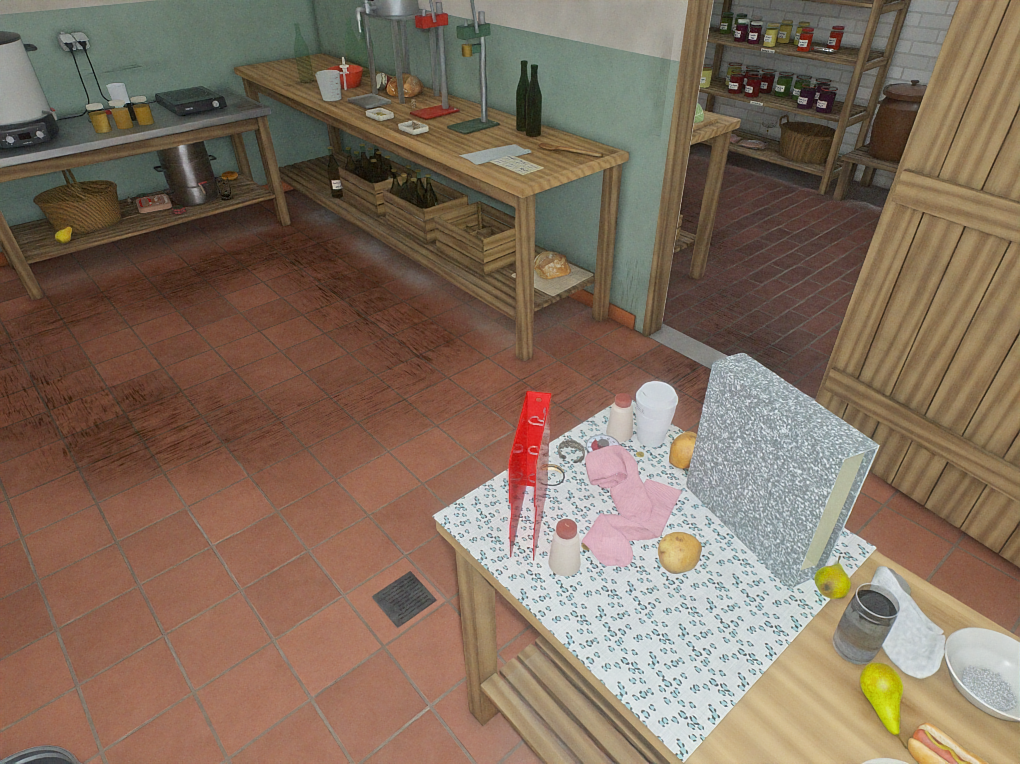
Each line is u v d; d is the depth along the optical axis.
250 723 1.847
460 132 3.194
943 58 1.900
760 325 3.415
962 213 1.970
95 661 2.000
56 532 2.392
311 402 2.958
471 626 1.565
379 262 4.017
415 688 1.917
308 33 4.542
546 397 1.281
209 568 2.258
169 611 2.129
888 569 1.171
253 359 3.226
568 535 1.198
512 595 1.230
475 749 1.784
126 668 1.981
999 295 1.982
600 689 1.110
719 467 1.307
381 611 2.117
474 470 2.610
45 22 3.645
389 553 2.296
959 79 1.884
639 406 1.472
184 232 4.375
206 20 4.121
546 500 1.404
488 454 2.681
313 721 1.848
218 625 2.087
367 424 2.835
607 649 1.135
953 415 2.219
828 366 2.559
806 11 4.755
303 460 2.666
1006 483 2.130
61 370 3.170
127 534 2.379
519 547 1.307
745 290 3.700
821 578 1.188
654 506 1.383
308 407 2.930
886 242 2.208
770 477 1.186
